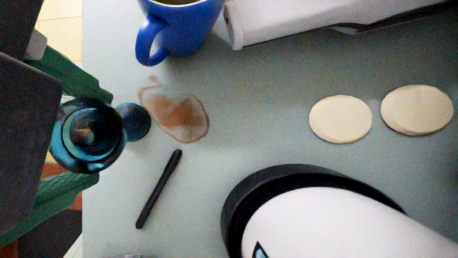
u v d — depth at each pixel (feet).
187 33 0.411
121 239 0.652
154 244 0.631
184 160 0.614
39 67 0.197
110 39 0.662
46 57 0.203
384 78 0.515
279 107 0.563
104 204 0.664
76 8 3.935
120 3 0.656
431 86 0.496
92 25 0.675
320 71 0.543
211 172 0.598
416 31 0.503
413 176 0.503
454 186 0.487
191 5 0.304
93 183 0.331
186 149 0.613
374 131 0.519
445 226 0.490
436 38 0.495
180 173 0.616
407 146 0.505
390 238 0.287
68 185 0.258
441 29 0.493
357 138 0.514
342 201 0.385
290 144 0.557
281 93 0.562
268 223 0.420
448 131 0.489
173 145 0.620
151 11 0.344
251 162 0.576
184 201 0.613
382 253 0.270
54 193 0.230
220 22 0.595
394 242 0.279
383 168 0.515
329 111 0.522
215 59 0.597
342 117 0.514
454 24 0.488
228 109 0.589
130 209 0.647
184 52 0.558
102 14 0.668
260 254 0.396
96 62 0.672
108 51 0.664
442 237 0.296
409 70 0.505
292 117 0.556
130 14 0.649
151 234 0.633
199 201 0.605
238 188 0.556
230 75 0.589
